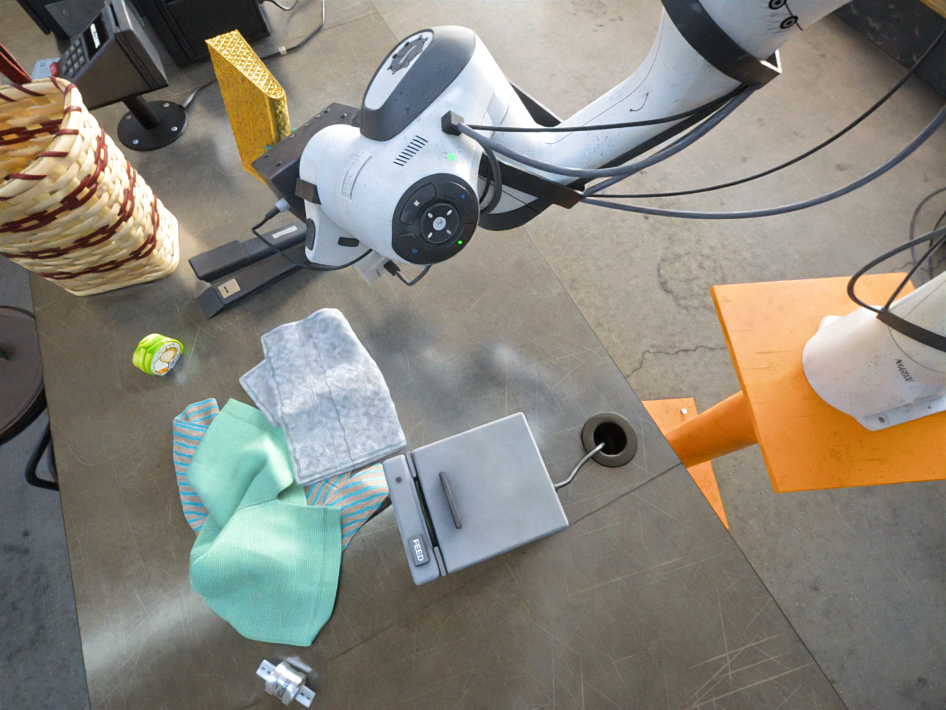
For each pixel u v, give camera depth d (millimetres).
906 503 1504
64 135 489
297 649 500
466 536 437
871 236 1921
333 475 566
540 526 441
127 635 506
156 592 522
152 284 683
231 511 535
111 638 505
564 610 513
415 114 318
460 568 428
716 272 1856
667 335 1747
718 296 754
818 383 680
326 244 433
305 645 493
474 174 330
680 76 295
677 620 509
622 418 597
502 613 512
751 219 1959
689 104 312
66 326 656
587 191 399
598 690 484
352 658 496
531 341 643
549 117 417
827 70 2322
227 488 539
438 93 316
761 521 1485
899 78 2297
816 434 663
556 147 391
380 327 653
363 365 614
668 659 495
